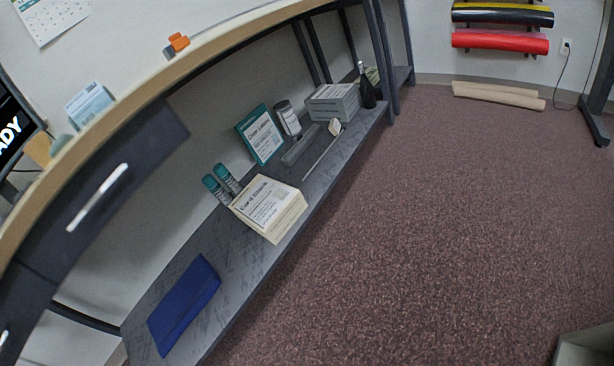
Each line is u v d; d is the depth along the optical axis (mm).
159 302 784
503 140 975
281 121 1281
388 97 1243
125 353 788
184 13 763
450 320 575
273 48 1214
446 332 553
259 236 881
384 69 1121
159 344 616
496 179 851
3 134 264
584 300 361
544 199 674
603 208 484
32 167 441
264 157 1221
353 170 1240
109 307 737
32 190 187
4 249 143
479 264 657
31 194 185
